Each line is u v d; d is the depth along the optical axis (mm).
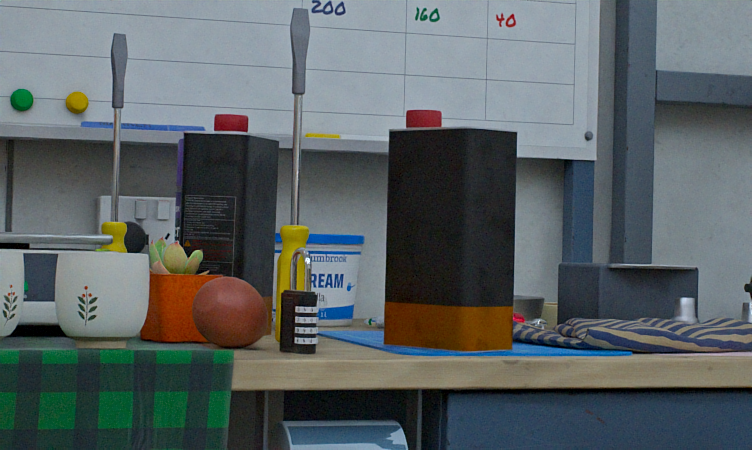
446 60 1973
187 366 1270
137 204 1862
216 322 1371
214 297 1371
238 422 1941
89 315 1322
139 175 1909
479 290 1390
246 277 1519
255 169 1533
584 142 2029
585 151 2030
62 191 1880
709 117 2148
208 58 1881
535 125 2009
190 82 1874
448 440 1356
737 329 1530
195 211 1514
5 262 1307
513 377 1363
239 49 1893
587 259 2032
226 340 1382
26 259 1501
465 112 1980
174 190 1921
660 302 1763
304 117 1916
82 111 1829
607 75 2102
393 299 1444
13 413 1229
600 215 2095
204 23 1880
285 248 1472
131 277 1334
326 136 1893
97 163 1894
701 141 2143
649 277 1759
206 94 1879
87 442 1246
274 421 1955
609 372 1390
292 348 1368
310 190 1974
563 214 2052
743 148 2163
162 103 1863
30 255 1506
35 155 1871
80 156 1887
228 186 1507
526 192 2063
